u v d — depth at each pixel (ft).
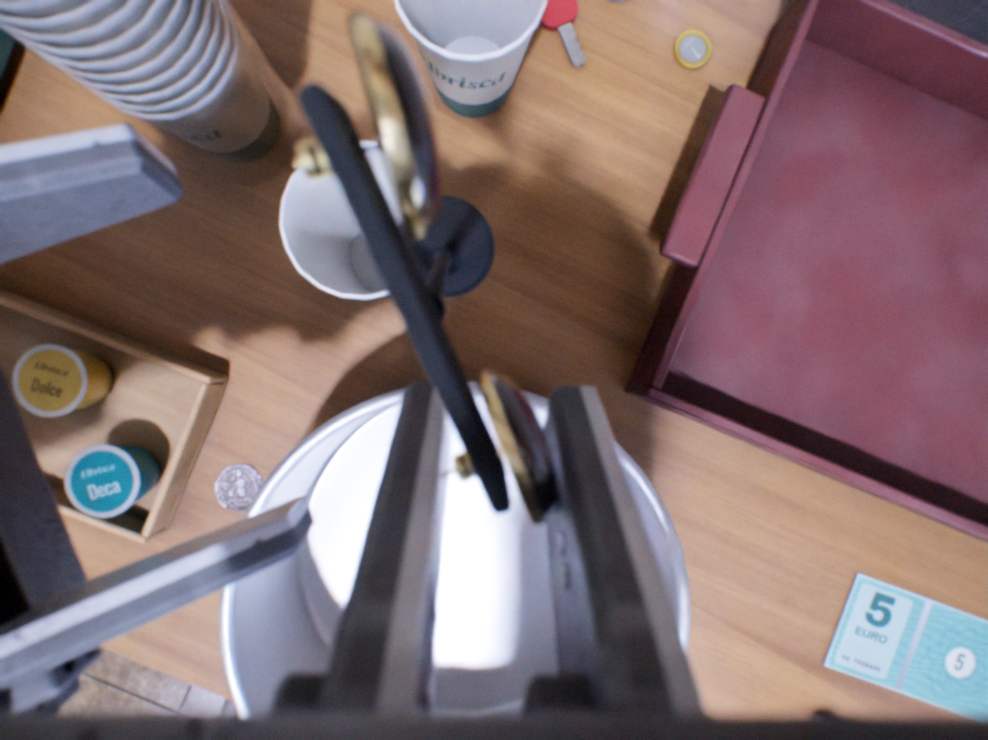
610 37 0.992
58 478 0.941
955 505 1.007
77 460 0.857
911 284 1.001
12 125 0.950
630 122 0.994
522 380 0.989
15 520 0.370
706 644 1.006
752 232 0.988
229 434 0.969
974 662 1.025
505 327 0.987
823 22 0.939
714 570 1.006
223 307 0.967
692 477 1.003
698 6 0.998
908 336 1.001
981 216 1.005
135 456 0.883
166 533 0.965
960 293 1.005
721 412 0.988
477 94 0.867
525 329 0.989
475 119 0.983
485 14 0.912
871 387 0.999
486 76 0.803
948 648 1.024
